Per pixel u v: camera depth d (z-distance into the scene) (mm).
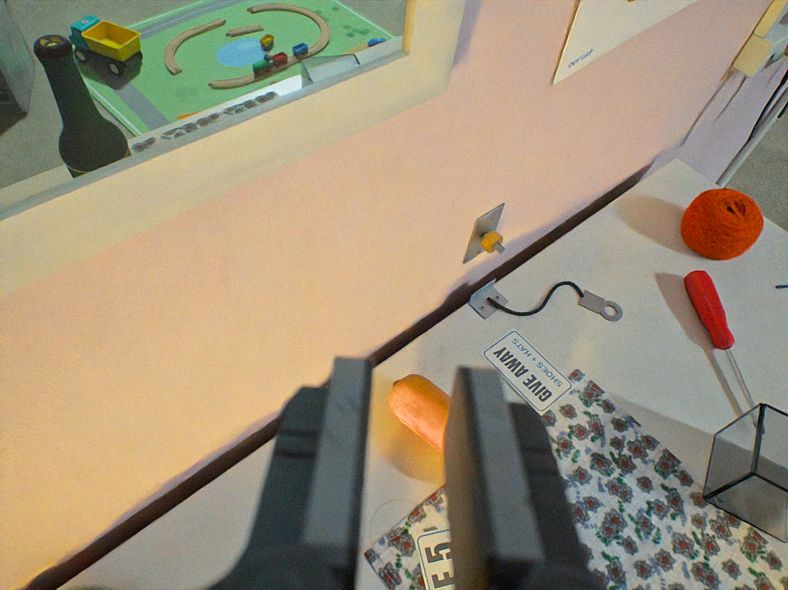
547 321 632
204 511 484
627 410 576
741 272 702
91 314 297
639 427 565
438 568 471
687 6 539
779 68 988
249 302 388
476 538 68
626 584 477
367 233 430
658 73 609
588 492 521
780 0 694
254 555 60
